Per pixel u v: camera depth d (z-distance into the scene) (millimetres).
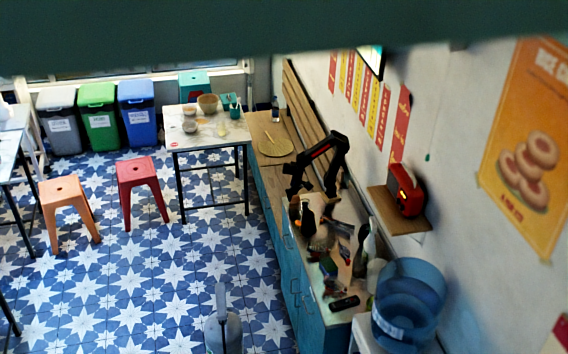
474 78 1740
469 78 1769
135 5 538
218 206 4323
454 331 2105
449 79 1897
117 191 4457
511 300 1693
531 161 1507
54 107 4507
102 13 536
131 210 4273
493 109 1658
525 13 644
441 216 2090
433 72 2006
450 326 2133
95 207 4296
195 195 4428
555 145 1403
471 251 1898
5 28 525
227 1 556
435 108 2026
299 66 4062
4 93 4667
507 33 656
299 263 2826
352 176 3108
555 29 668
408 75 2220
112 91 4709
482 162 1754
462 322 2031
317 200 3070
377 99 2588
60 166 4720
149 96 4650
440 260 2146
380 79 2330
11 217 4192
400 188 2200
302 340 3026
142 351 3261
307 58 3798
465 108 1817
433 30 631
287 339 3340
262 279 3722
